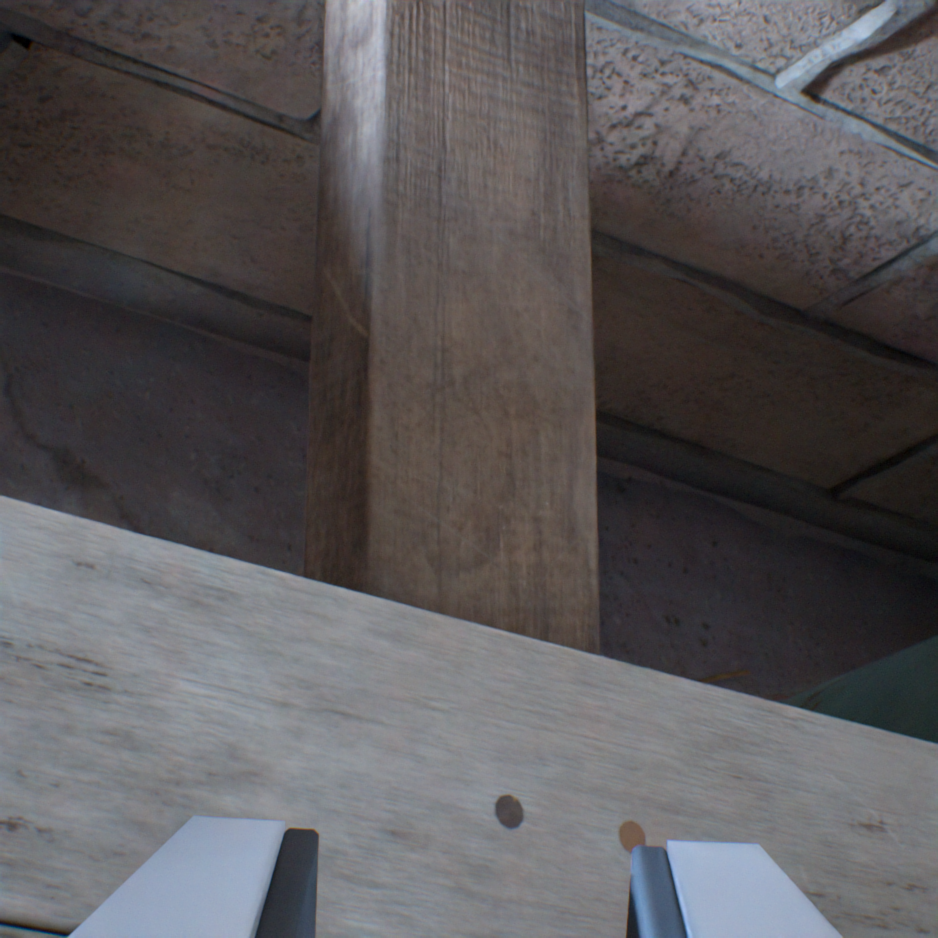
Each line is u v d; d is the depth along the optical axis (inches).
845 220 59.84
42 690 22.81
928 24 52.00
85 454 61.49
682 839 27.02
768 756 28.30
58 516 23.64
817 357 66.47
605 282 62.77
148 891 4.69
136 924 4.48
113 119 55.64
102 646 23.40
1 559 23.06
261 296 63.42
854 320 64.53
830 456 72.26
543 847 25.78
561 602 29.38
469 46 31.99
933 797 29.78
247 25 52.27
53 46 52.80
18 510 23.38
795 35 52.57
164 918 4.52
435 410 29.28
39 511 23.52
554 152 32.23
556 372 30.74
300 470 65.51
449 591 28.38
